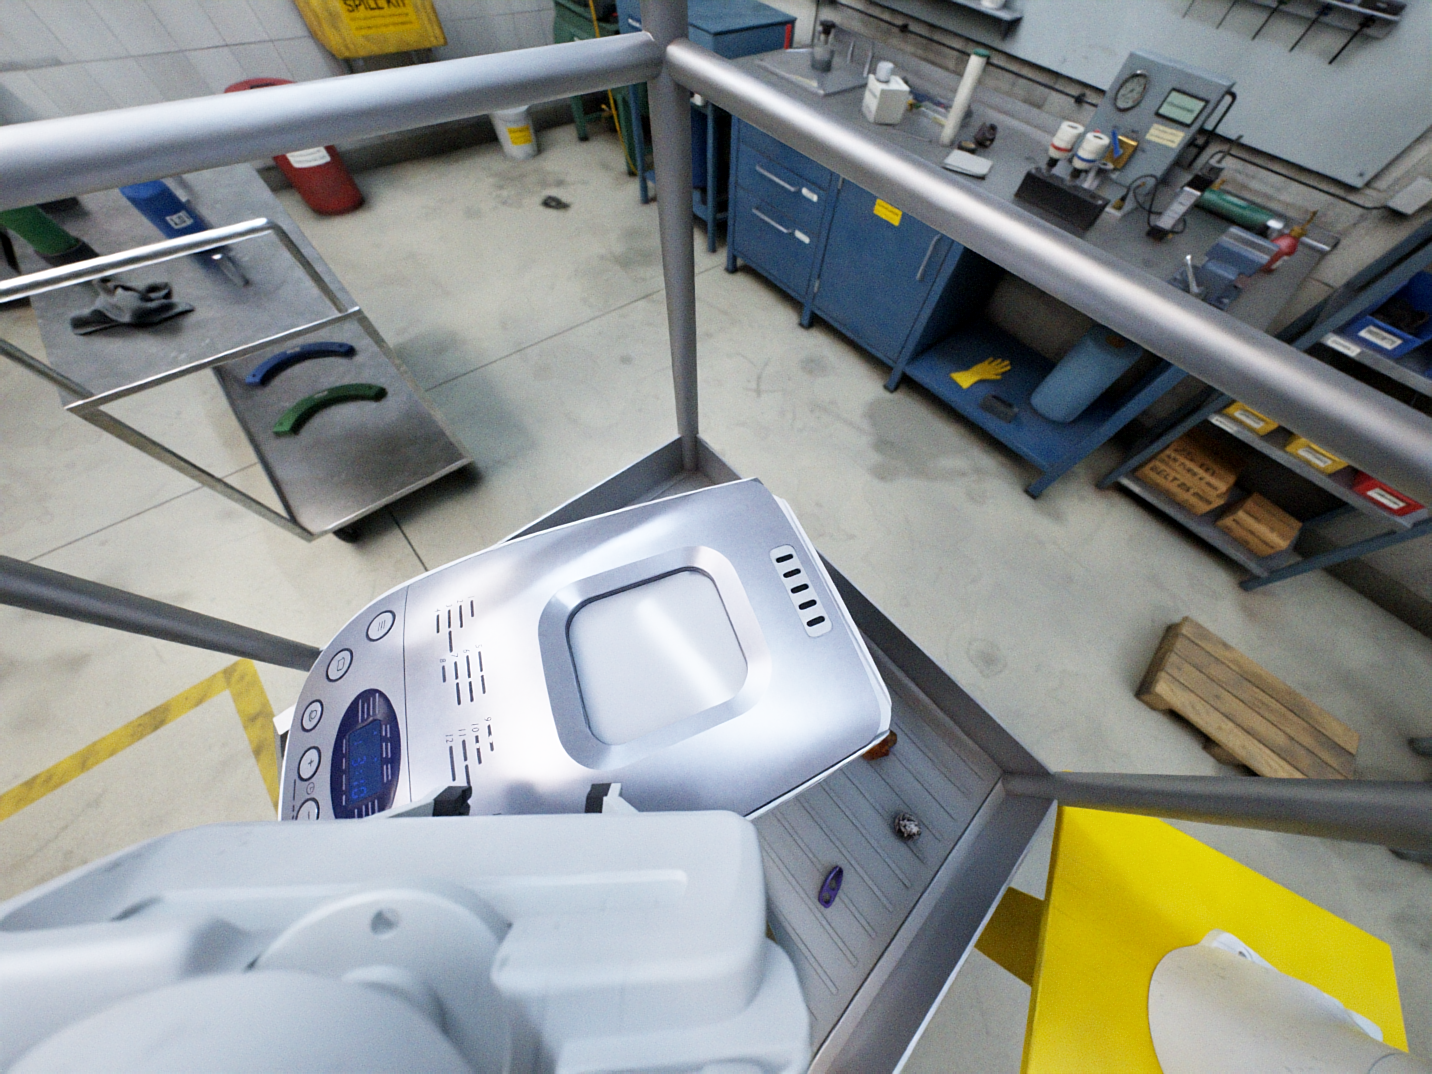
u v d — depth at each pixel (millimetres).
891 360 2156
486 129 3143
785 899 442
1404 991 1237
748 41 2025
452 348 2159
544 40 3029
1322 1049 317
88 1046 57
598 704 265
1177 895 452
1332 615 1822
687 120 319
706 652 285
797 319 2491
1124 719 1544
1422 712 1647
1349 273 1450
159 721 1308
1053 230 195
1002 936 626
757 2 2168
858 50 2097
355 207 2647
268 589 1521
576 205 2887
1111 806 375
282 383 1715
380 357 1824
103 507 1617
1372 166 1303
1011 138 1721
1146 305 180
